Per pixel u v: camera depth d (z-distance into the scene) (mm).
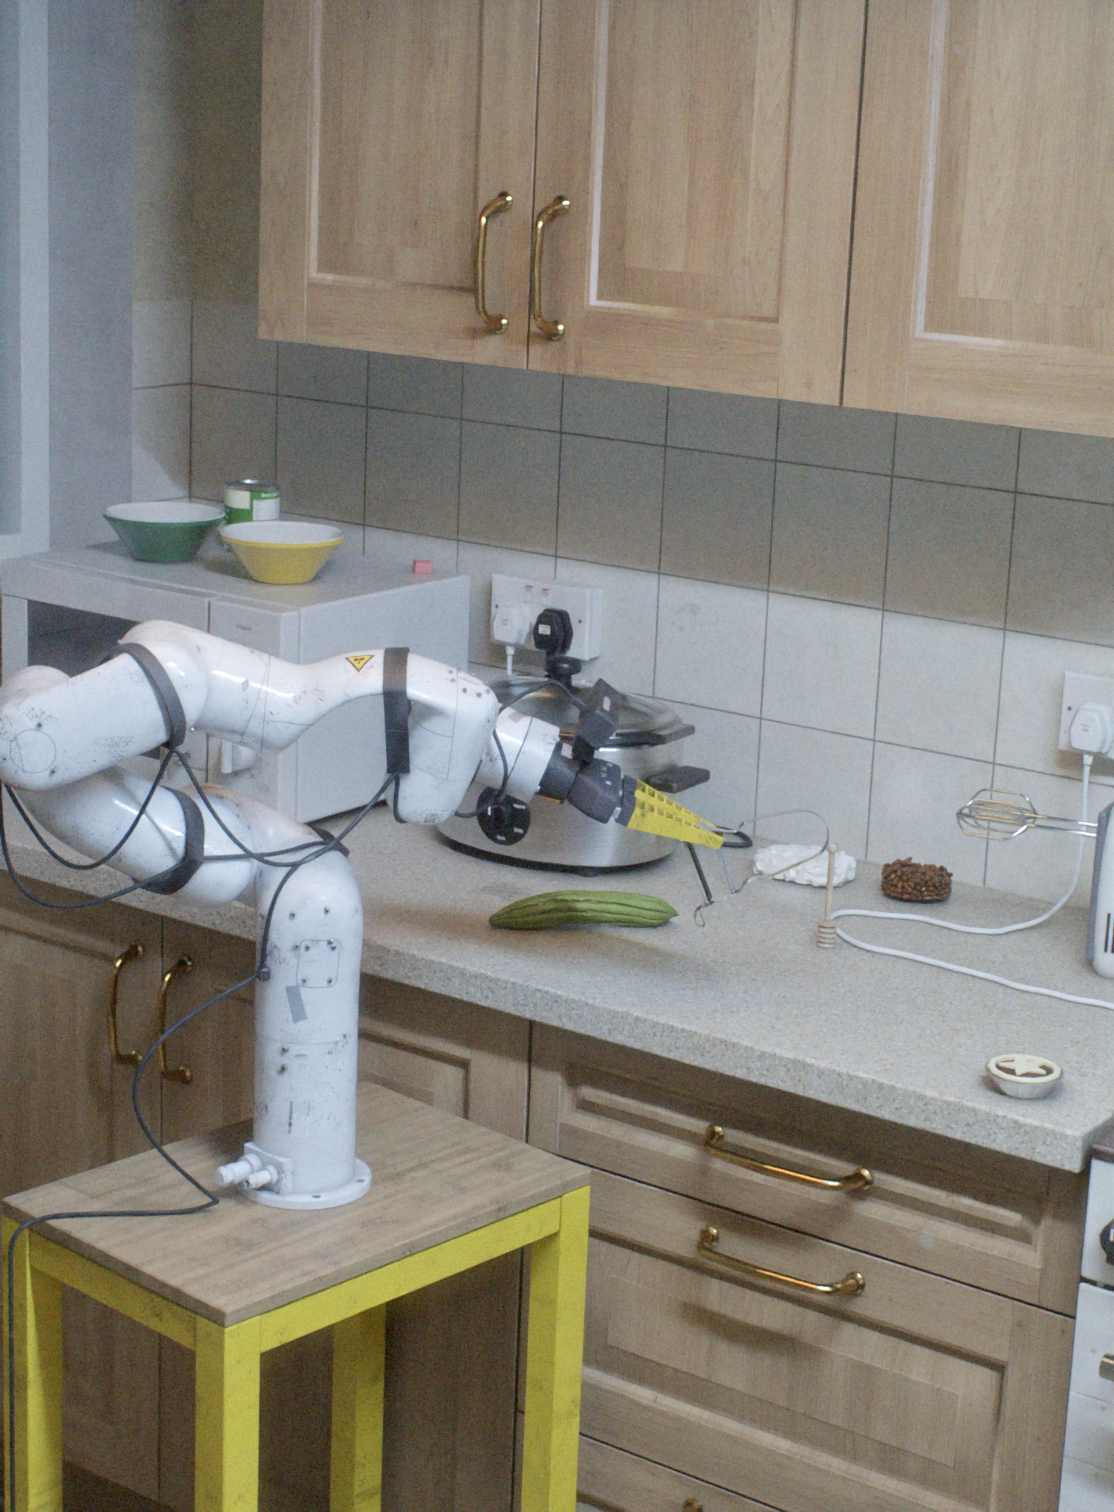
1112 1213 2306
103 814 2382
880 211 2594
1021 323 2534
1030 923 2863
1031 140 2494
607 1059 2632
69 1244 2407
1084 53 2450
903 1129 2448
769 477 3091
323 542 3137
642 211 2752
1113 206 2458
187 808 2409
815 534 3068
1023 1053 2494
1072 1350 2385
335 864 2467
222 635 3070
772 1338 2574
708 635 3175
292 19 2972
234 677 2369
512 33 2807
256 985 2468
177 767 3146
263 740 2387
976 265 2547
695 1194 2597
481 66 2838
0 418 3575
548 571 3294
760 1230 2560
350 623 3111
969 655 2980
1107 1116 2351
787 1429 2588
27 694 2307
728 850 3115
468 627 3299
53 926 3062
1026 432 2896
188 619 3097
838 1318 2534
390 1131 2665
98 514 3569
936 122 2552
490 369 3295
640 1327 2665
